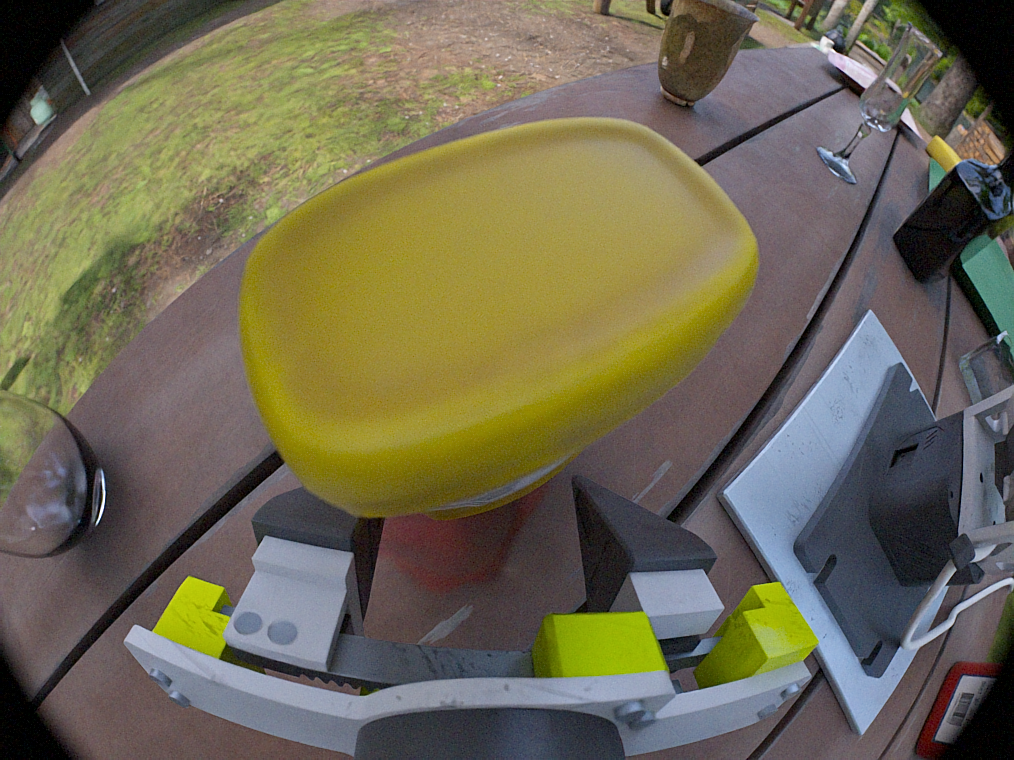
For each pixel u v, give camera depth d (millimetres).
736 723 70
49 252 1105
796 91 369
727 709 63
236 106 1428
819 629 145
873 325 213
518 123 262
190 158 1280
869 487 163
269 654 58
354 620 83
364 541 92
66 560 134
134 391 176
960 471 109
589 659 60
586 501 127
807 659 147
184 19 2348
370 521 98
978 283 285
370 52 1597
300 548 79
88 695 104
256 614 64
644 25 1988
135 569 143
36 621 111
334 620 68
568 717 51
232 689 50
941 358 232
